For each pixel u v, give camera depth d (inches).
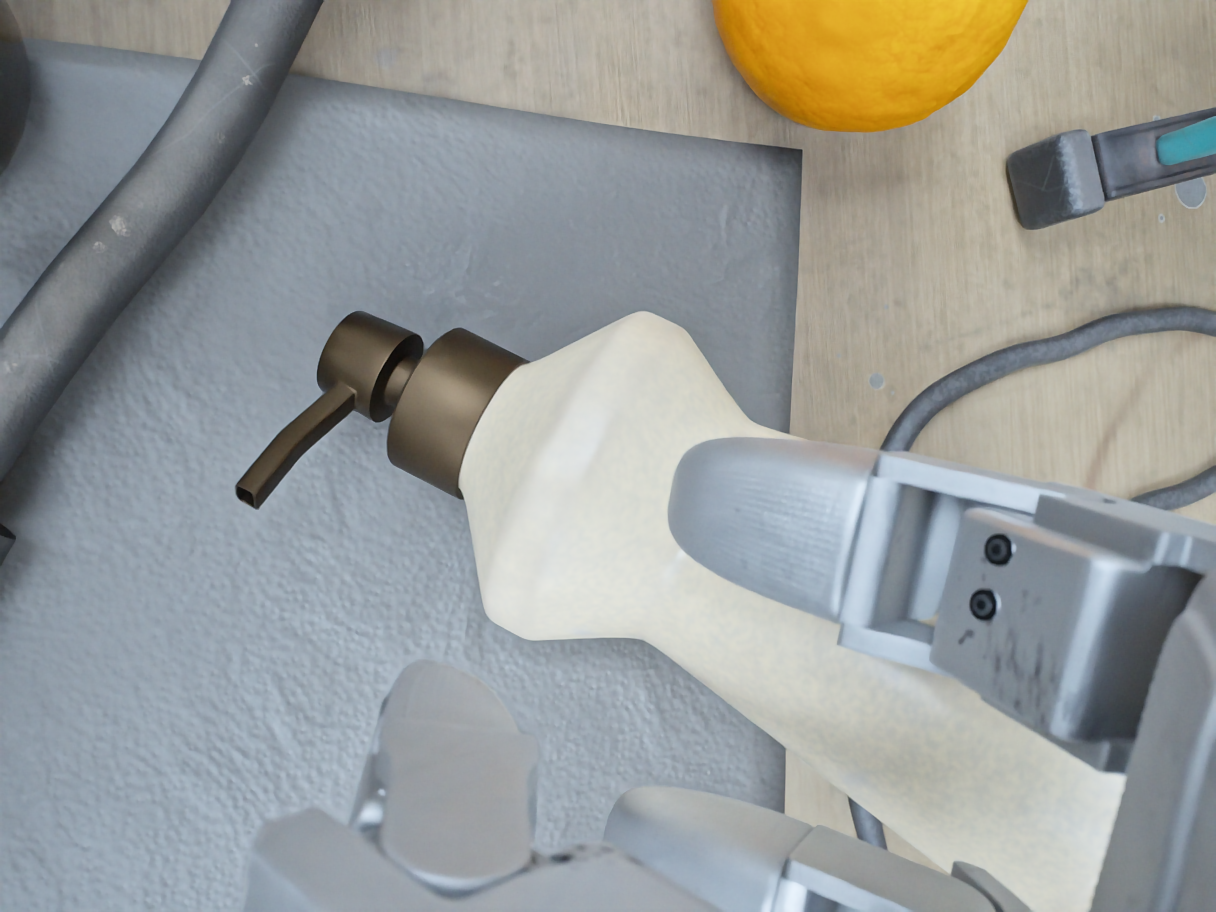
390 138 8.49
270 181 8.17
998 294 10.71
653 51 9.35
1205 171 10.44
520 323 8.88
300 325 8.26
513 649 8.89
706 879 5.59
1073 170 9.85
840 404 10.06
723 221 9.54
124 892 7.84
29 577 7.60
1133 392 11.37
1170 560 3.86
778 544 5.30
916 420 10.03
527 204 8.90
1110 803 5.83
